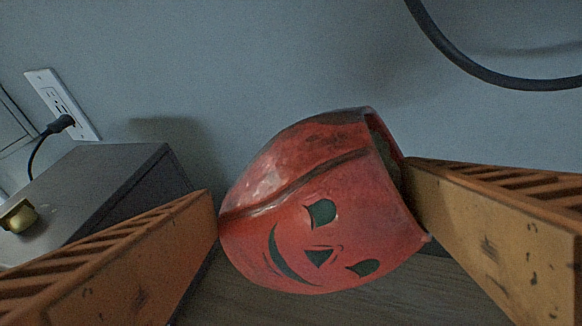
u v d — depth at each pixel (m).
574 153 0.230
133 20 0.316
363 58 0.249
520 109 0.226
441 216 0.084
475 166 0.084
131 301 0.062
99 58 0.373
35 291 0.052
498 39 0.205
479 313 0.264
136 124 0.427
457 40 0.215
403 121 0.269
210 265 0.378
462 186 0.071
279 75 0.290
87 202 0.264
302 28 0.253
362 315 0.288
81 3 0.329
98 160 0.321
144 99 0.387
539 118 0.225
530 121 0.229
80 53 0.381
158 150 0.306
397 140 0.283
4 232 0.261
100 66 0.381
